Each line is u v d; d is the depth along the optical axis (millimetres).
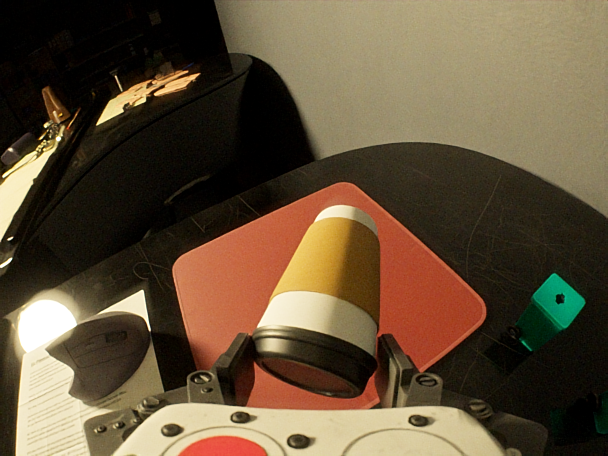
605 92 219
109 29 4028
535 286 228
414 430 60
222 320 263
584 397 148
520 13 265
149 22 4376
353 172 401
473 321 218
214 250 331
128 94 1254
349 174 399
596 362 162
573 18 209
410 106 573
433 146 421
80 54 4061
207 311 272
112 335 215
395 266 275
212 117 986
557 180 337
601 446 119
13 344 270
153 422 62
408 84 544
